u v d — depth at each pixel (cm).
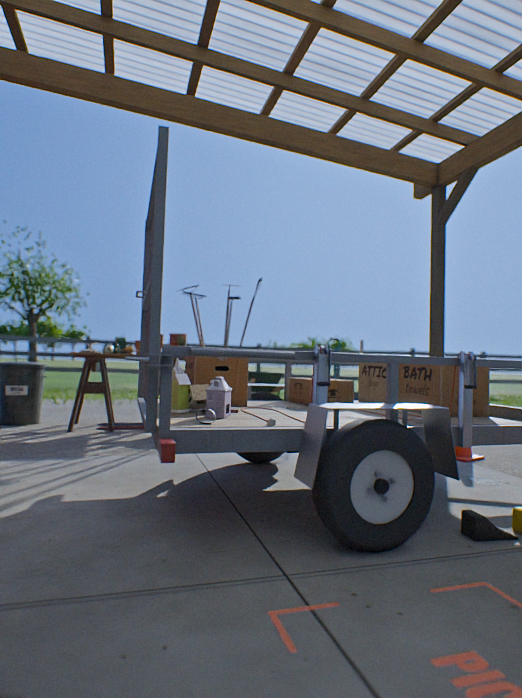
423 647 108.8
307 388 267.1
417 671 99.9
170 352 159.4
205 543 168.5
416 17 250.4
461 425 191.9
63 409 596.1
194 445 160.4
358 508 162.1
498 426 199.7
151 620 116.8
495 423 206.8
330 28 246.5
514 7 234.6
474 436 195.8
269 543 170.5
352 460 160.6
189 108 321.8
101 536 171.7
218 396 194.8
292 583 139.4
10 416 439.5
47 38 300.6
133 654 102.8
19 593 127.6
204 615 120.1
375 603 128.9
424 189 393.1
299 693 92.1
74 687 91.5
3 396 440.7
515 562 159.3
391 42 254.9
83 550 158.4
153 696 89.9
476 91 298.1
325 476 158.7
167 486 244.2
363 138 379.1
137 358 148.5
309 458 158.4
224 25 272.9
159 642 107.7
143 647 105.5
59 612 118.8
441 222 374.2
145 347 274.0
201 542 169.3
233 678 96.0
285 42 279.4
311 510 211.4
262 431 167.9
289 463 311.9
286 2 236.6
